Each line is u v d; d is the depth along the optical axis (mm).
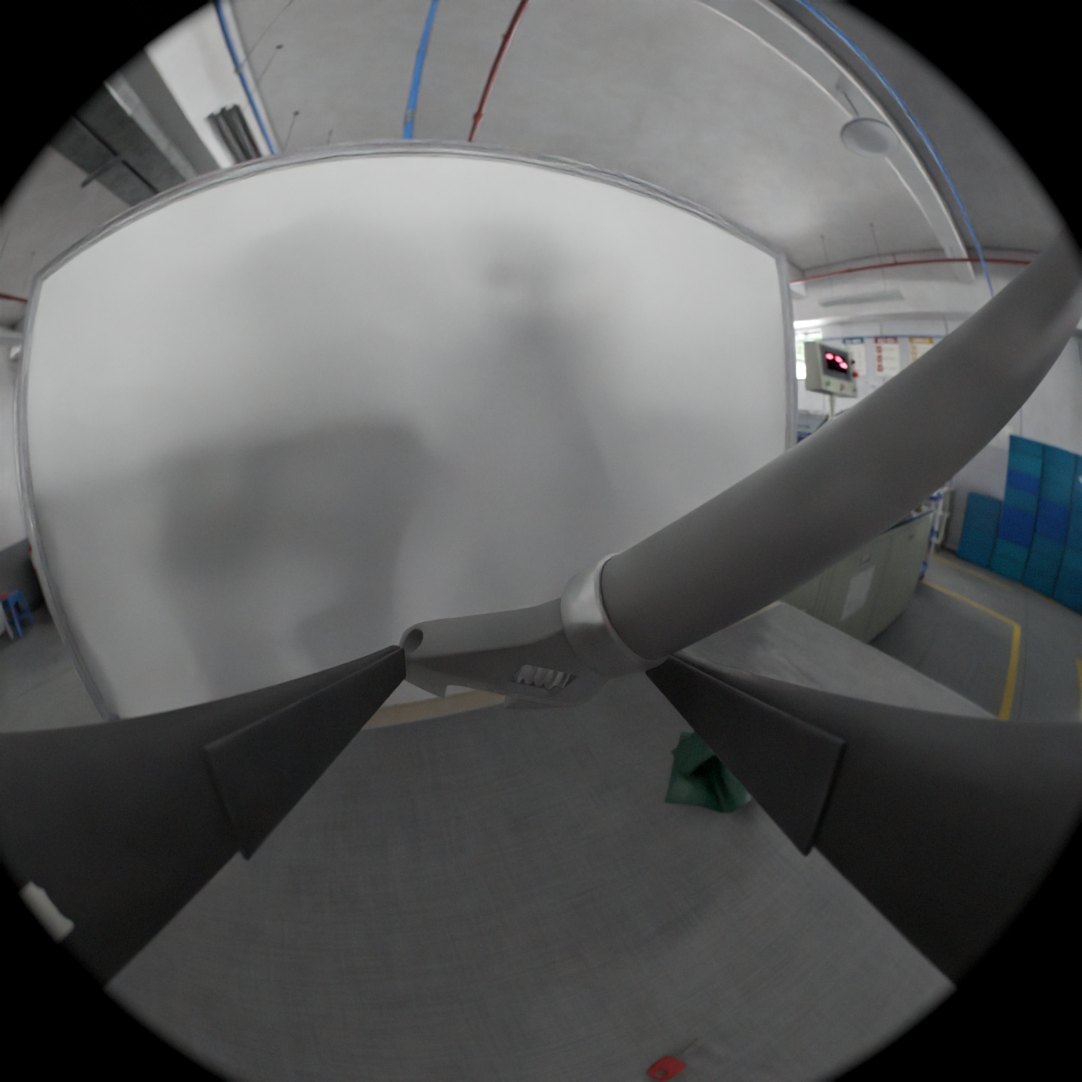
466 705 512
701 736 57
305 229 290
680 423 545
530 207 373
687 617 55
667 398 525
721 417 573
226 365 309
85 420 227
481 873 258
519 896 233
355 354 366
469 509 468
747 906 180
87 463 244
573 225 399
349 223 308
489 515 479
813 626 618
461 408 429
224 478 345
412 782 368
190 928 96
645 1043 70
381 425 401
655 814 313
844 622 1204
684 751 370
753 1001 79
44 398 169
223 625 384
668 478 564
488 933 194
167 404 288
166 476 310
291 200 265
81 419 223
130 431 271
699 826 286
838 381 1314
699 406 550
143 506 303
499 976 151
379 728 454
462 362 413
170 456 307
